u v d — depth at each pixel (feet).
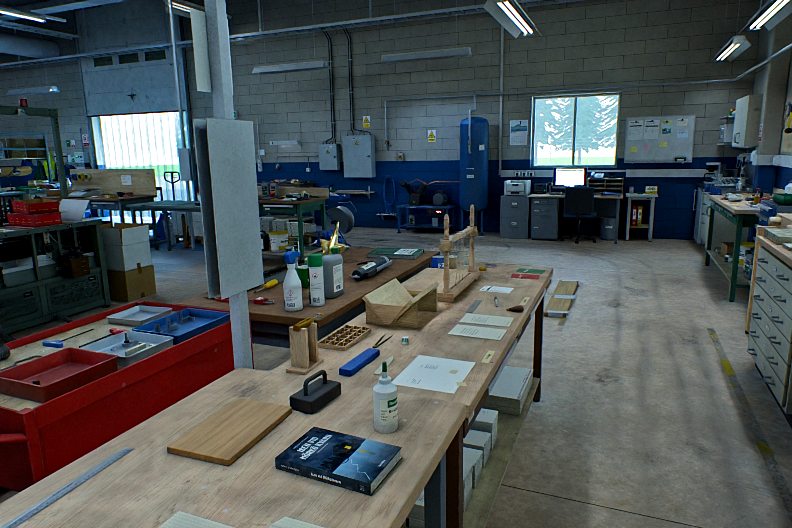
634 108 28.662
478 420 8.175
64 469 3.680
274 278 9.080
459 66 31.742
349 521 3.105
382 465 3.503
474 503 6.961
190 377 5.847
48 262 16.513
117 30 40.643
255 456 3.790
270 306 7.479
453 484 5.279
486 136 30.651
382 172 34.876
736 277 17.192
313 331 5.821
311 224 28.742
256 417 4.237
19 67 45.779
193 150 40.288
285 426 4.196
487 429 8.136
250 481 3.502
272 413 4.297
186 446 3.838
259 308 7.394
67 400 4.511
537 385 10.447
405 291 7.971
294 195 24.338
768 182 21.520
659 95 28.108
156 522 3.130
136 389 5.192
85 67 42.563
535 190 30.204
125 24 40.247
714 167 26.571
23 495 3.406
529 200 29.814
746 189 24.113
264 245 24.288
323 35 34.664
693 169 27.963
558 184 30.011
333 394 4.612
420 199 32.968
